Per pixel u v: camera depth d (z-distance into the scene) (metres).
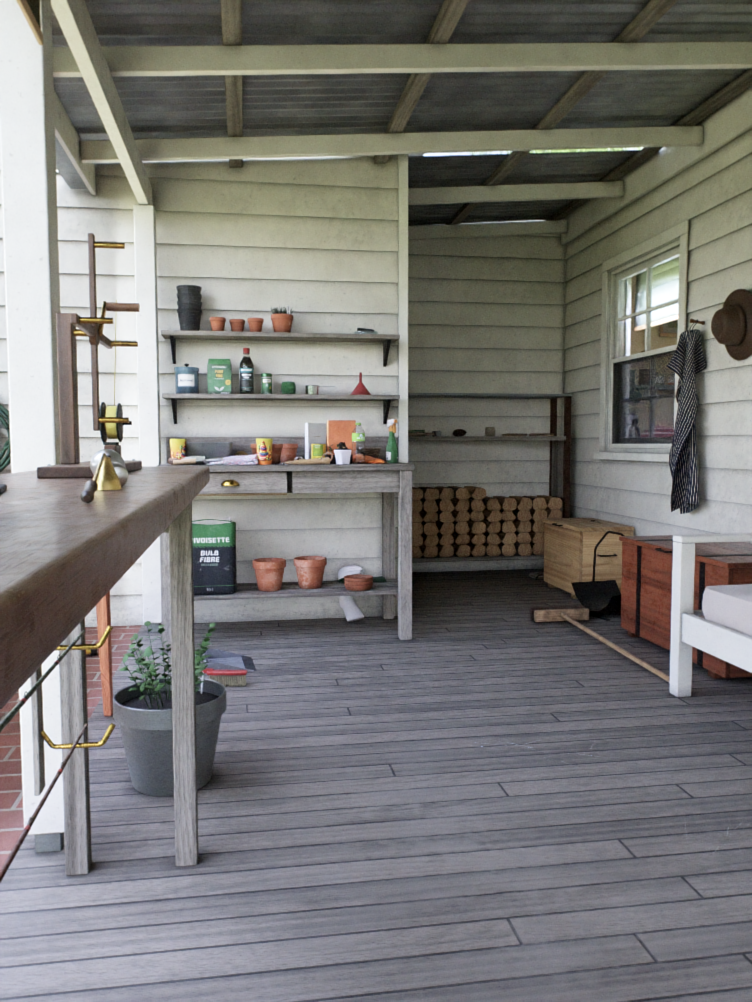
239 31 2.873
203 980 1.478
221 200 4.293
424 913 1.686
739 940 1.592
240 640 4.030
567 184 5.047
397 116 3.765
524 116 3.991
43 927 1.641
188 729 1.856
